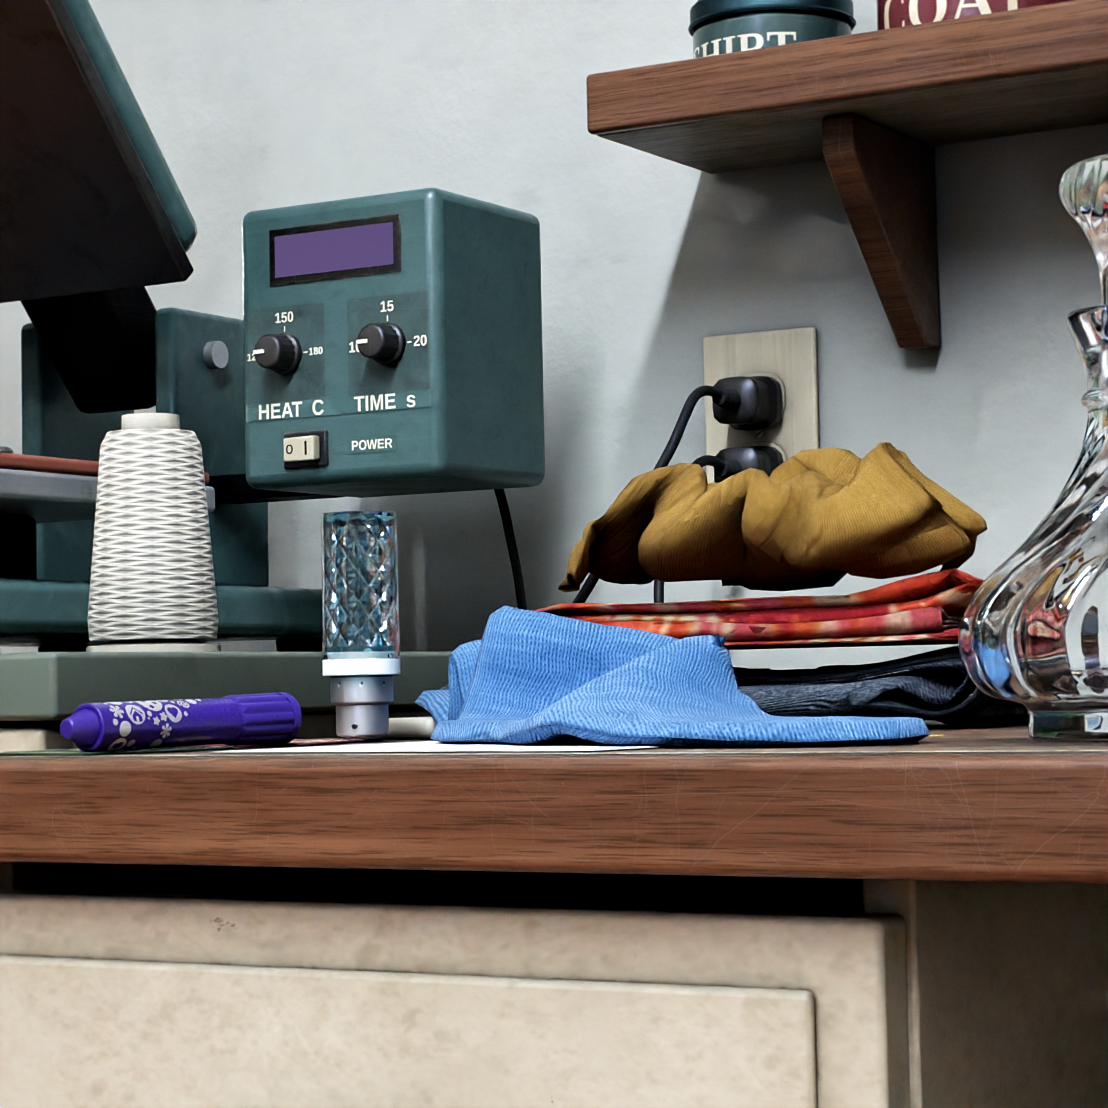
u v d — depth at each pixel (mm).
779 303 1516
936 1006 830
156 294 1743
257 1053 914
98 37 1372
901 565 1199
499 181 1613
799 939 817
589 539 1221
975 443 1453
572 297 1584
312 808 885
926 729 913
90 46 1368
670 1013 834
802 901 1399
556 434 1587
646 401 1557
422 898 1239
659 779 820
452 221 1400
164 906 941
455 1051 874
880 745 899
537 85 1601
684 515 1202
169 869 1082
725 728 898
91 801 932
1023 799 760
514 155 1608
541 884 1331
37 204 1425
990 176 1454
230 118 1717
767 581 1257
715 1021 826
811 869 793
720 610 1190
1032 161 1442
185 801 912
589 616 1218
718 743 902
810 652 1499
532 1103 858
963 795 770
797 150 1473
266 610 1492
